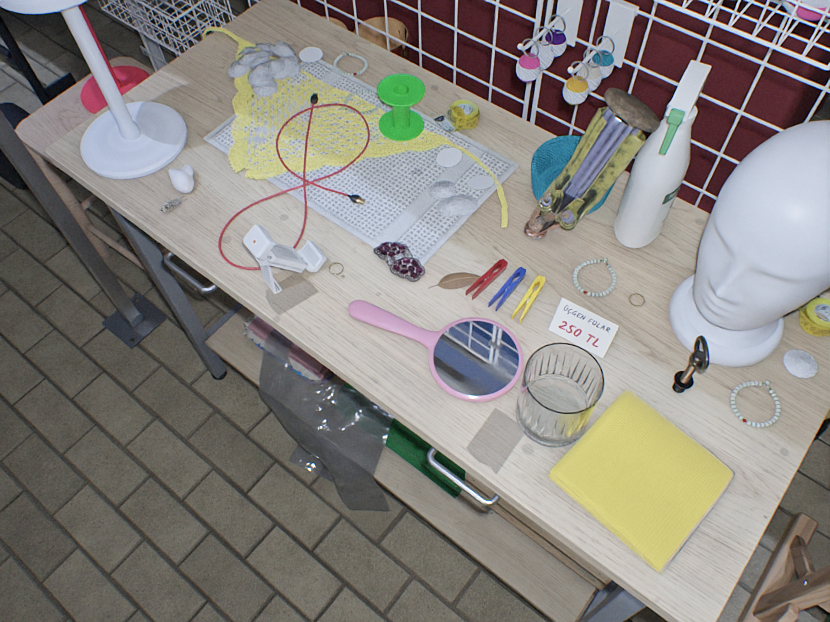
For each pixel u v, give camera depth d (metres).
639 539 0.724
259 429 1.618
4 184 2.051
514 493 0.764
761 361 0.842
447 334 0.861
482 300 0.899
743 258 0.677
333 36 1.193
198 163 1.041
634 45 1.474
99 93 1.544
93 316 1.795
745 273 0.690
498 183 1.000
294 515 1.509
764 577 1.381
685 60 1.413
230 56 1.171
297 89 1.118
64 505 1.539
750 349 0.824
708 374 0.835
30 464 1.586
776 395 0.815
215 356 1.614
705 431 0.796
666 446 0.774
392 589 1.424
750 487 0.761
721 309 0.749
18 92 2.265
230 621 1.403
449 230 0.957
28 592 1.438
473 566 1.443
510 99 1.814
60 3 0.798
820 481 1.520
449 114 1.042
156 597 1.427
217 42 1.192
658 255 0.930
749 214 0.654
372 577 1.437
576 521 0.746
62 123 1.515
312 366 1.429
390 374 0.845
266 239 0.827
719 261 0.714
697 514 0.740
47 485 1.559
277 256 0.857
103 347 1.745
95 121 1.079
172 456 1.588
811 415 0.804
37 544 1.490
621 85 1.566
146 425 1.634
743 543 0.730
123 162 1.030
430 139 1.049
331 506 1.523
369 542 1.475
